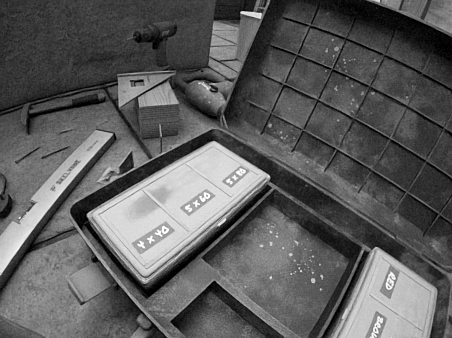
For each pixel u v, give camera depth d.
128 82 0.658
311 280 0.402
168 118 0.630
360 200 0.435
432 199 0.368
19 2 0.524
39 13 0.585
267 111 0.531
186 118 0.751
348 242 0.425
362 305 0.290
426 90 0.348
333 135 0.465
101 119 0.696
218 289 0.346
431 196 0.369
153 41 0.732
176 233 0.351
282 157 0.491
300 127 0.496
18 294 0.309
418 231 0.387
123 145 0.619
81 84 0.835
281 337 0.292
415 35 0.332
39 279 0.338
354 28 0.401
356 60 0.413
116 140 0.631
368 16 0.374
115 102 0.793
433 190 0.365
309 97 0.480
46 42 0.660
